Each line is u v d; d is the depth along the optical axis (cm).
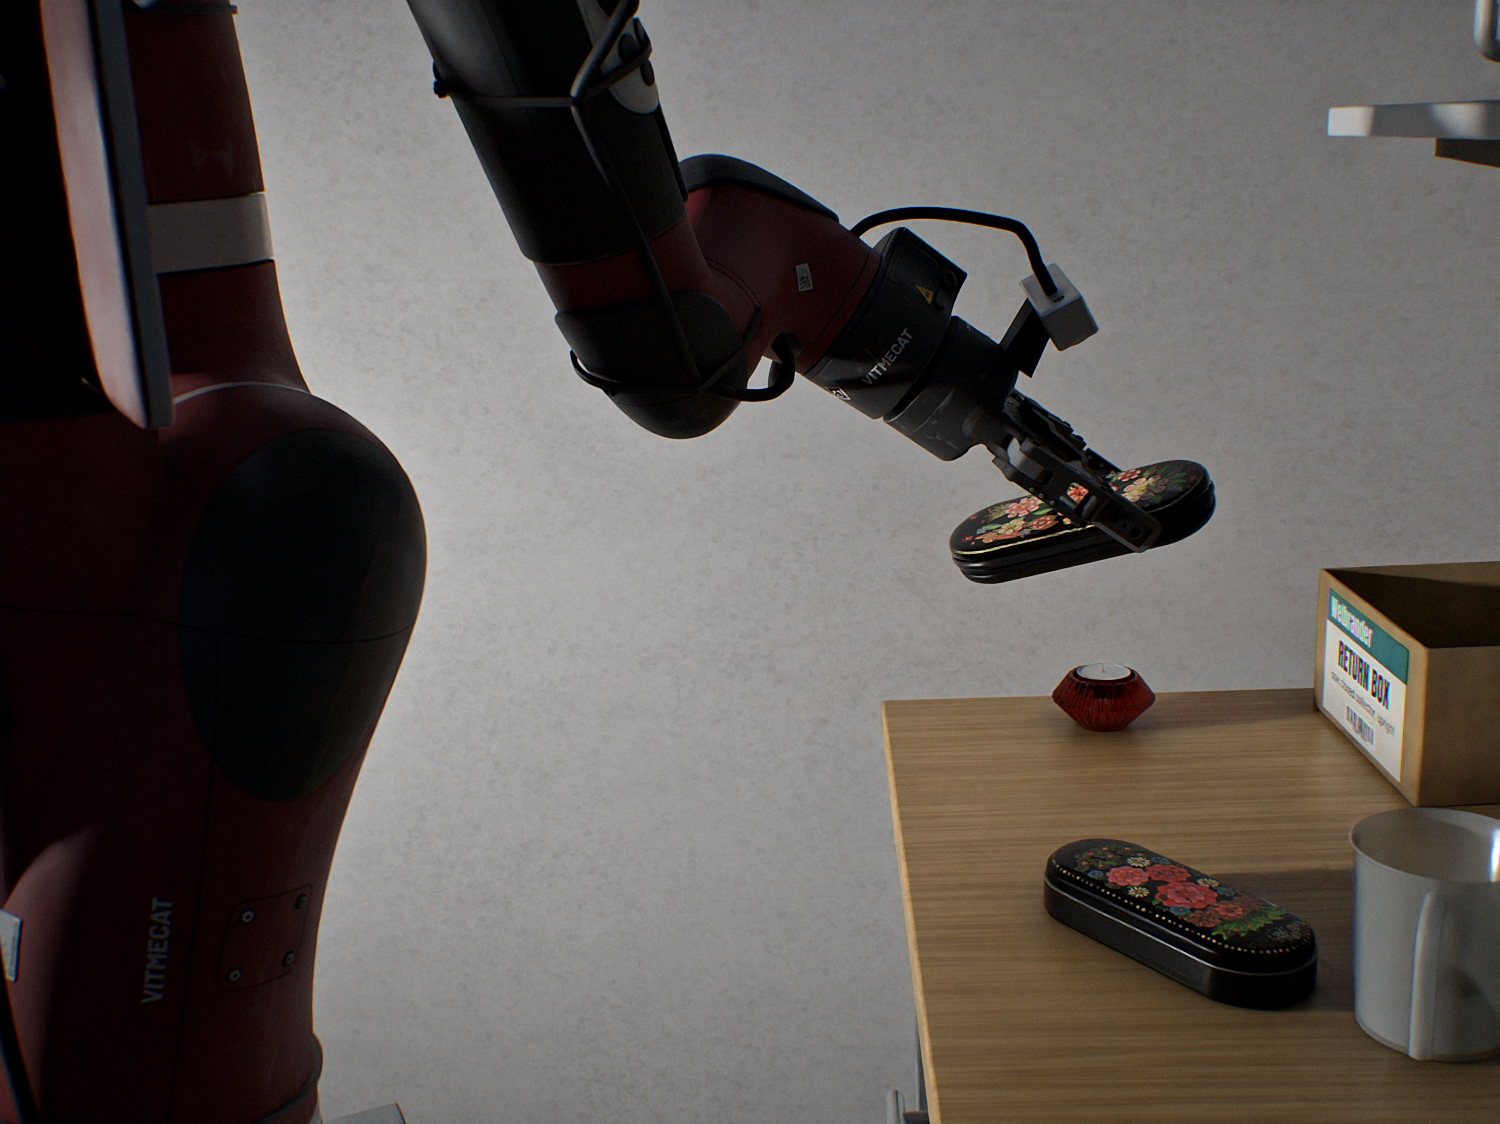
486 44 71.6
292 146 124.8
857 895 139.6
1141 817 106.9
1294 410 127.7
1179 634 132.7
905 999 142.0
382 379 129.3
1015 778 114.0
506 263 126.6
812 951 141.1
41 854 60.5
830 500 130.7
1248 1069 78.5
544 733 136.6
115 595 60.4
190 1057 62.0
